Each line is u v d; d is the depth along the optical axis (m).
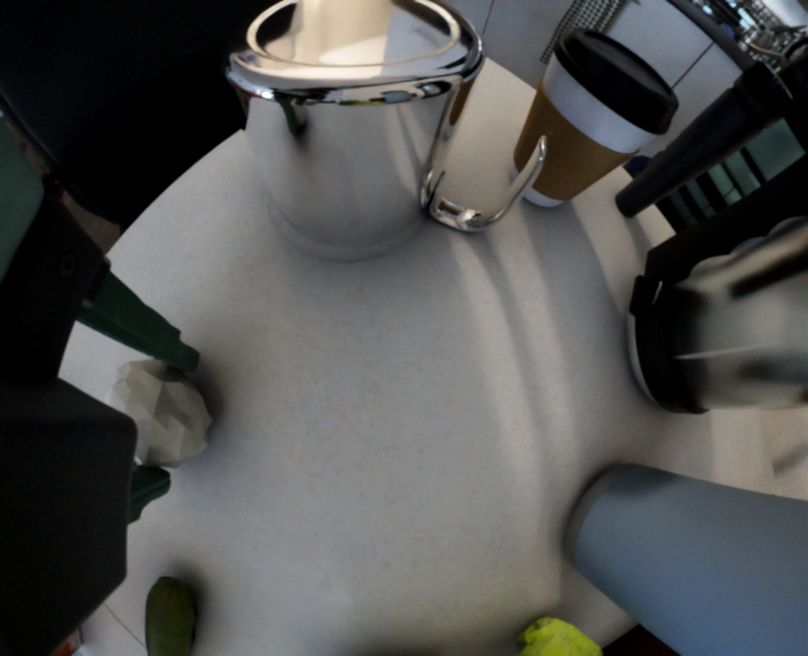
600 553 0.095
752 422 0.162
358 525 0.129
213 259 0.149
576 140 0.105
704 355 0.099
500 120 0.187
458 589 0.124
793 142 0.069
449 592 0.123
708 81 0.307
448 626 0.117
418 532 0.130
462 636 0.115
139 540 0.107
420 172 0.100
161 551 0.108
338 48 0.058
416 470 0.137
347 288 0.152
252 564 0.117
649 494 0.096
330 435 0.137
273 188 0.107
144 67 0.200
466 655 0.110
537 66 0.681
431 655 0.110
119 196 0.331
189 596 0.088
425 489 0.136
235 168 0.162
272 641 0.103
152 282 0.143
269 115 0.062
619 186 0.188
